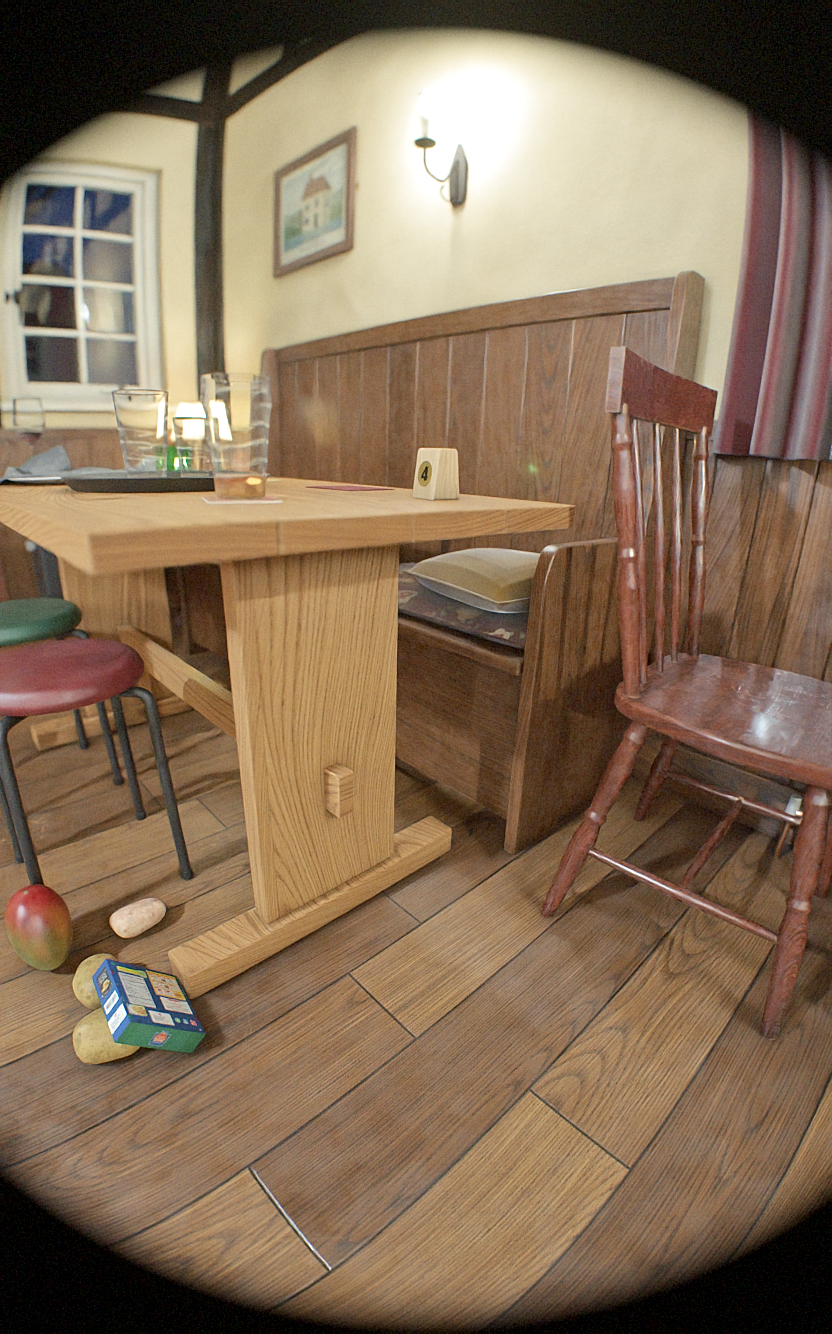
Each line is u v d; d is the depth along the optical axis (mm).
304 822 925
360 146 1693
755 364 1067
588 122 1179
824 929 1021
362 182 1729
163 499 732
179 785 1422
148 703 965
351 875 1046
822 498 1082
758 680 996
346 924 1022
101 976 758
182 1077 728
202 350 2585
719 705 881
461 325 1542
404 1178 625
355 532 610
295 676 828
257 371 2417
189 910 1029
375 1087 738
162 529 470
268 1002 857
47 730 1536
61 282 2164
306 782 903
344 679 896
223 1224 555
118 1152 617
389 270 1746
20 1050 727
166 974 845
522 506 814
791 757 726
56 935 837
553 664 1107
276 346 2276
